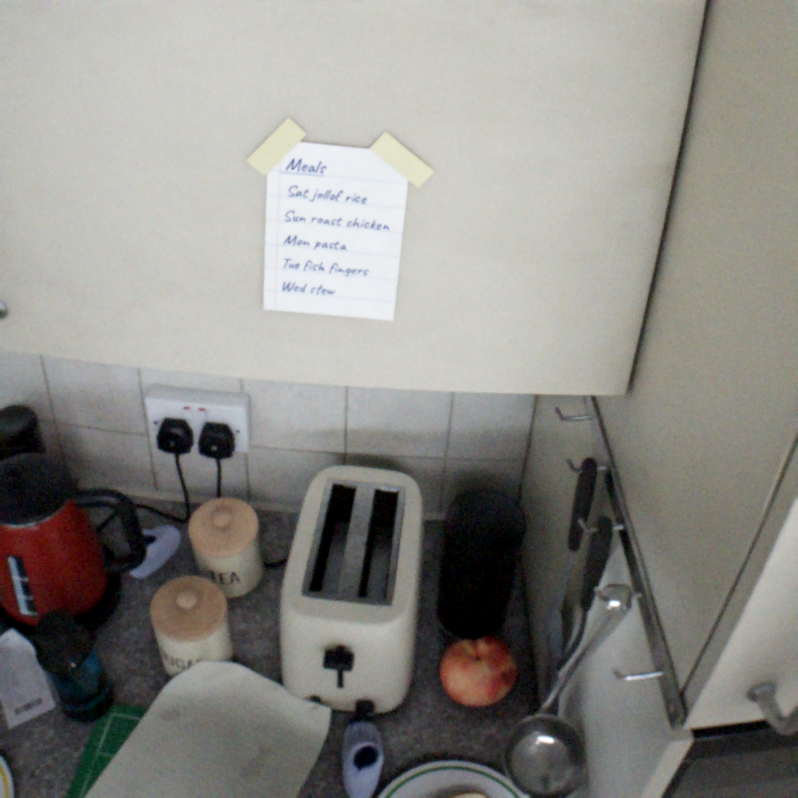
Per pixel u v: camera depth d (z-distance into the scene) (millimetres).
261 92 525
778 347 379
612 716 539
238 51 515
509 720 767
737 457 408
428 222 561
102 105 523
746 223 435
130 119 527
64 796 616
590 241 571
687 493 471
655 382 561
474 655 797
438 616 900
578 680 650
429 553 1014
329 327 587
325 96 527
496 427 1031
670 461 510
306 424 1018
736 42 470
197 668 755
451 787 674
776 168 404
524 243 569
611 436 657
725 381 439
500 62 524
